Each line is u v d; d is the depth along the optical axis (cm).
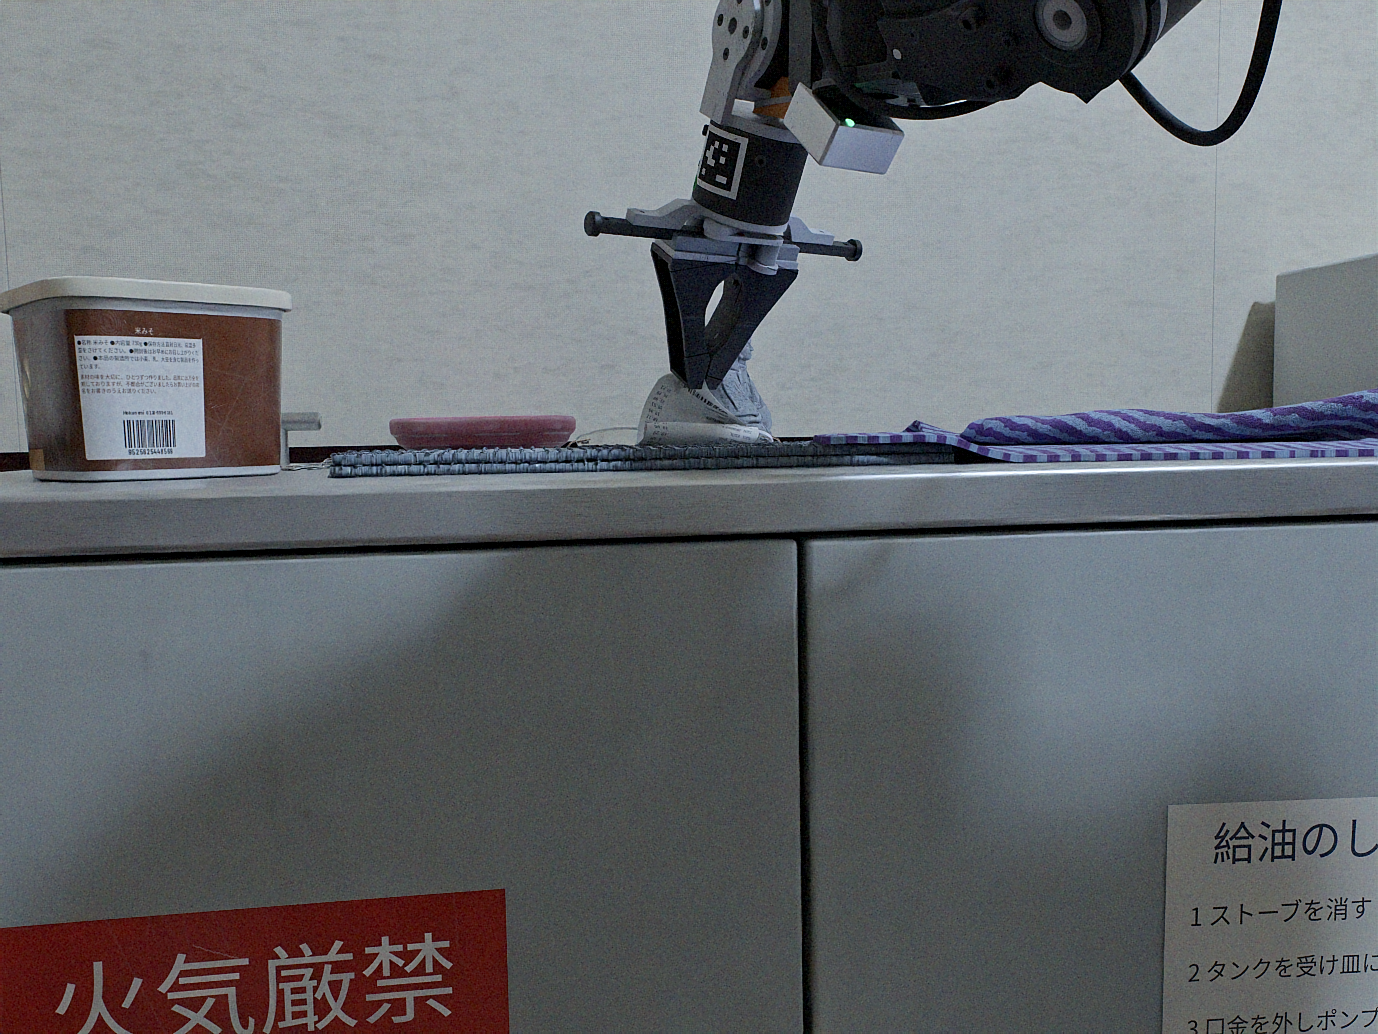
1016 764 52.1
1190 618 52.7
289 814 47.8
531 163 88.6
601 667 49.2
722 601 49.7
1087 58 42.6
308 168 86.4
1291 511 52.6
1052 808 52.5
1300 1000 54.9
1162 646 52.7
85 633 46.2
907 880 51.8
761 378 92.3
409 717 48.2
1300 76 96.6
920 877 51.9
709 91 62.0
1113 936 53.4
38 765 46.4
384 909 48.6
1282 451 55.7
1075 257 95.1
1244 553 52.9
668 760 49.9
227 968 47.9
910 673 51.1
